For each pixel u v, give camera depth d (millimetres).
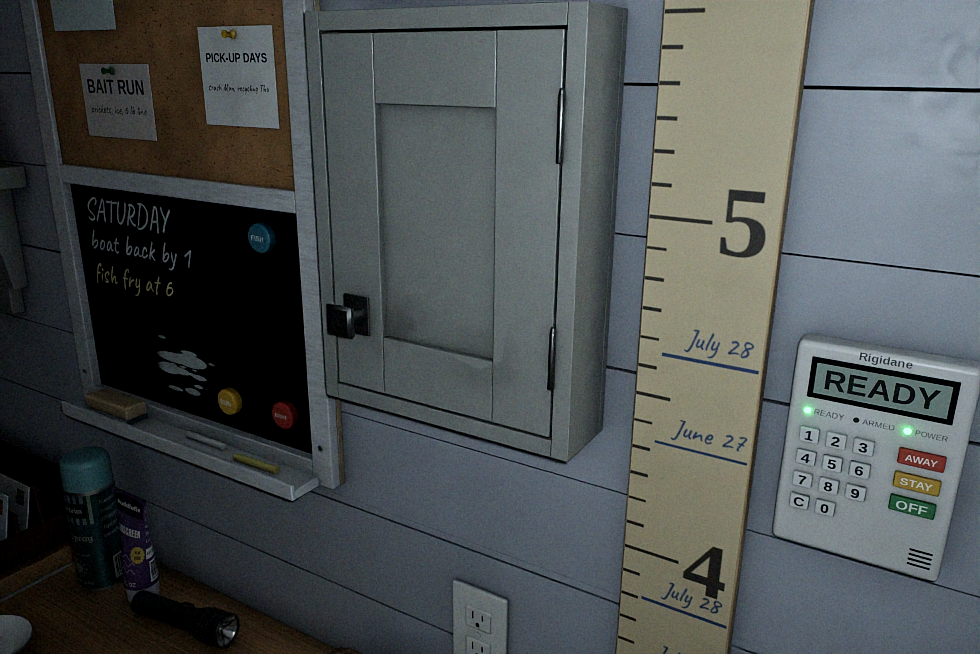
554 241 607
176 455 969
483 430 693
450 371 695
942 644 607
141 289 1011
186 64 851
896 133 534
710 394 635
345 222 713
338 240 723
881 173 545
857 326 579
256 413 955
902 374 548
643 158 630
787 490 615
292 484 873
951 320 546
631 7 604
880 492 578
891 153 538
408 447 850
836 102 548
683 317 630
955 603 594
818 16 539
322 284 749
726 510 655
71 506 1072
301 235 820
